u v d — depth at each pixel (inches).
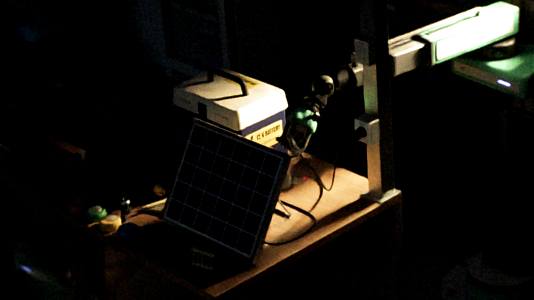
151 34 291.33
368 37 166.54
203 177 171.04
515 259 208.36
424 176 246.20
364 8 165.19
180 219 172.44
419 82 234.46
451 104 230.66
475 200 237.34
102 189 183.89
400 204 177.61
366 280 217.92
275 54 278.04
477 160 230.90
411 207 236.93
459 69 192.23
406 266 220.61
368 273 219.67
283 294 216.21
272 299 203.70
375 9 164.37
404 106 239.43
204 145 171.76
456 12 220.87
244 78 187.16
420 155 240.96
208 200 169.93
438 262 220.91
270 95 181.93
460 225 230.43
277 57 278.68
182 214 172.35
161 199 180.29
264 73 277.49
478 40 185.88
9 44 183.54
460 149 232.98
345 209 174.47
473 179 233.28
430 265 220.31
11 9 335.40
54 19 186.05
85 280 185.12
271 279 220.28
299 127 172.95
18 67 303.36
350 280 218.28
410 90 236.83
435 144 237.11
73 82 293.87
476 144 229.71
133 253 169.33
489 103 224.04
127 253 170.44
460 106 229.26
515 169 204.30
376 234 229.98
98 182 184.10
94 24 311.42
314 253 226.21
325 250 226.77
